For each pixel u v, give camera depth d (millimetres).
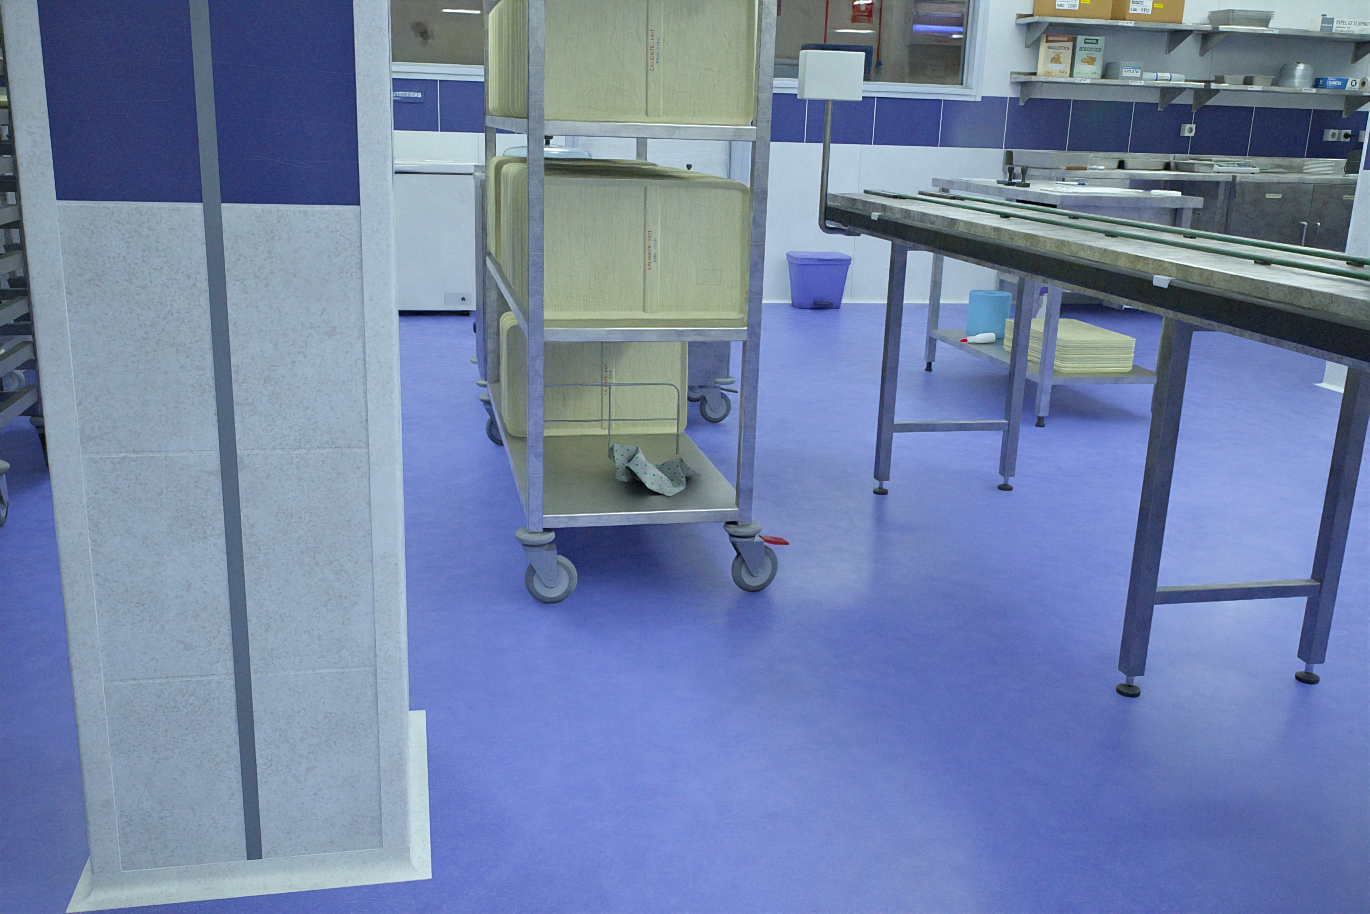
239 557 1740
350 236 1659
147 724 1776
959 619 2971
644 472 3127
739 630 2863
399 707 1848
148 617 1736
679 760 2275
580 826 2053
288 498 1734
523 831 2034
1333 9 8352
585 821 2068
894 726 2431
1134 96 8216
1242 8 8213
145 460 1680
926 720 2460
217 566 1738
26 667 2556
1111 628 2948
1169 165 8098
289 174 1623
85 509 1678
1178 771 2297
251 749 1818
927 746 2357
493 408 4037
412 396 5079
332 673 1815
